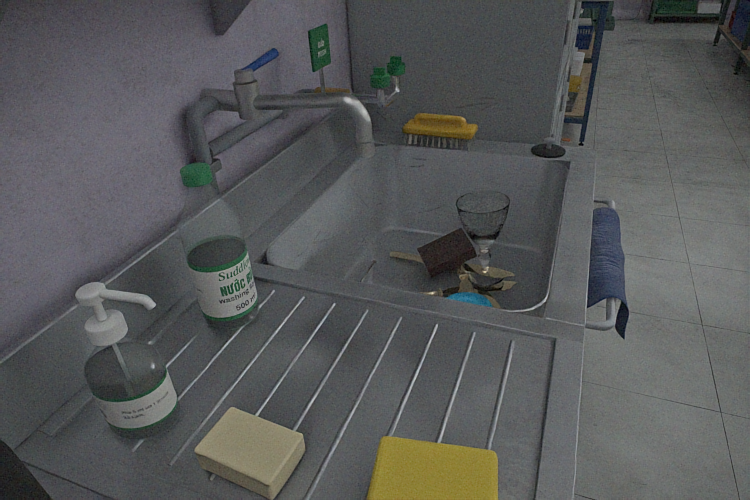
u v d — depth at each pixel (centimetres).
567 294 63.6
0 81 47.4
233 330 62.1
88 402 53.2
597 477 133.4
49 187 53.5
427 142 107.1
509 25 100.0
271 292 67.9
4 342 51.6
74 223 56.9
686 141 317.9
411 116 117.3
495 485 39.7
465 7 101.2
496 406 50.3
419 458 41.9
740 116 349.6
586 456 138.7
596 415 149.8
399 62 89.0
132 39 60.3
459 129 104.0
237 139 76.9
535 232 106.4
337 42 109.3
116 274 56.5
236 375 55.8
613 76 447.9
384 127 121.3
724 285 197.2
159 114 66.0
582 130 315.7
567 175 92.4
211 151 72.1
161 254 62.3
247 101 69.8
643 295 194.7
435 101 113.4
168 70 66.3
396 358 56.7
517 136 110.8
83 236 58.2
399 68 88.6
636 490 129.9
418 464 41.4
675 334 176.2
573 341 56.7
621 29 617.0
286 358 57.6
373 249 111.6
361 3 108.1
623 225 238.1
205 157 71.0
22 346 47.4
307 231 87.1
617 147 315.5
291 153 87.4
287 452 44.1
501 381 53.0
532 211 104.7
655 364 165.2
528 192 103.1
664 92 402.6
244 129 78.3
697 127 336.6
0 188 48.9
